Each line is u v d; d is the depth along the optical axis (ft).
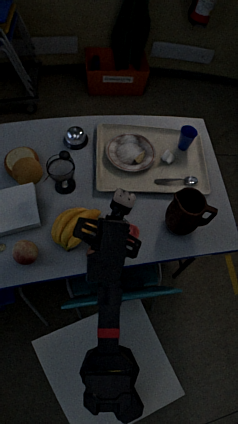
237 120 7.270
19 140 2.635
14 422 3.901
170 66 6.430
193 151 3.470
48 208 2.642
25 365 4.197
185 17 4.928
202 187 3.393
